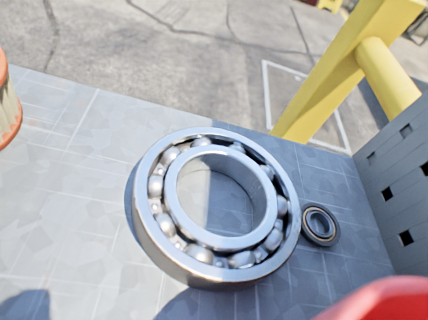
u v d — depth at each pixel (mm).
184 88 1645
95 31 1724
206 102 1627
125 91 1473
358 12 483
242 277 140
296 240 164
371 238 213
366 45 463
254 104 1766
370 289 73
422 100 211
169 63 1756
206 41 2082
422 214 190
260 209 183
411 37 4060
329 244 188
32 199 153
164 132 214
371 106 2270
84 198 162
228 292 155
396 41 3691
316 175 238
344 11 3817
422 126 206
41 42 1506
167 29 2014
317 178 236
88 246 147
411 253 191
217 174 205
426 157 197
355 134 1923
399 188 212
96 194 166
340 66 517
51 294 129
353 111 2121
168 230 147
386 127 239
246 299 155
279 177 194
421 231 188
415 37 4131
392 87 386
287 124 657
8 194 151
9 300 123
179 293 146
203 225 176
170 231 147
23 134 176
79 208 158
